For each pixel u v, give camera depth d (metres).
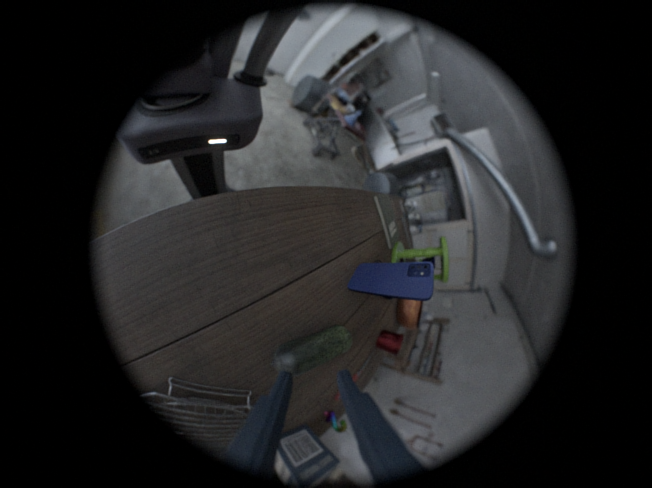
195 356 0.050
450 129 0.931
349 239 0.264
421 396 0.540
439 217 2.693
